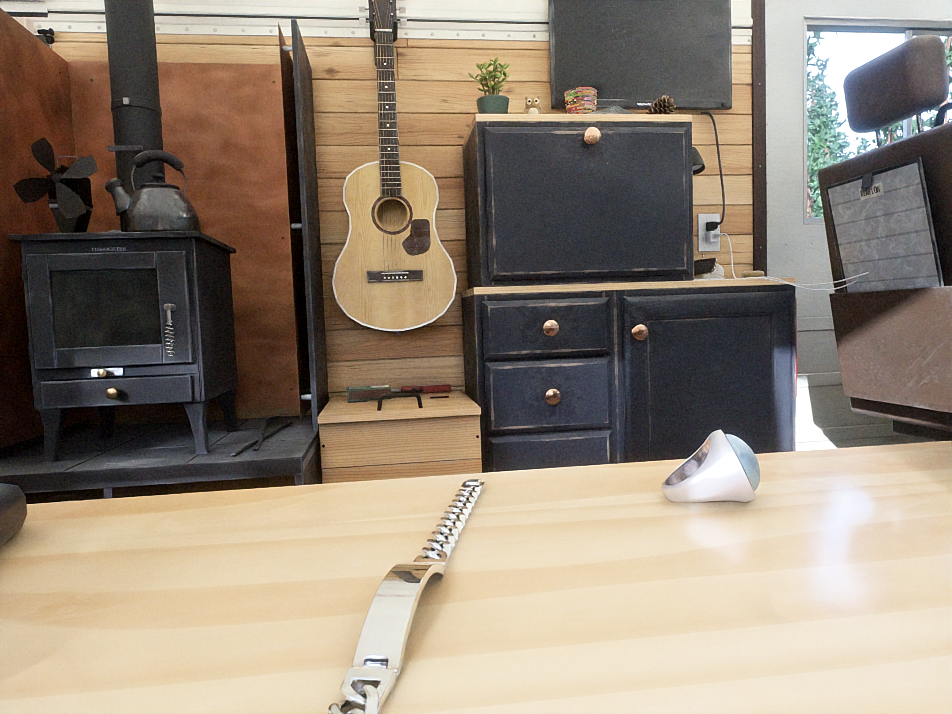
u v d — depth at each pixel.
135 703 0.106
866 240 1.525
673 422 1.688
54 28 1.701
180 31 1.742
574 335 1.630
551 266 1.611
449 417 1.522
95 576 0.162
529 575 0.153
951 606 0.129
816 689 0.103
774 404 1.717
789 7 1.964
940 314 1.364
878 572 0.147
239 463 1.246
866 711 0.097
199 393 1.322
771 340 1.707
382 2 1.717
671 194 1.641
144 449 1.404
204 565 0.167
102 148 1.702
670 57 1.853
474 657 0.117
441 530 0.180
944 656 0.111
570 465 1.649
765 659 0.112
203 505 0.223
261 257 1.772
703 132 1.953
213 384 1.395
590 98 1.746
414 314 1.717
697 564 0.155
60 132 1.622
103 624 0.135
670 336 1.672
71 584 0.158
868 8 1.998
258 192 1.761
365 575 0.156
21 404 1.396
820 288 2.035
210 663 0.118
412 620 0.132
